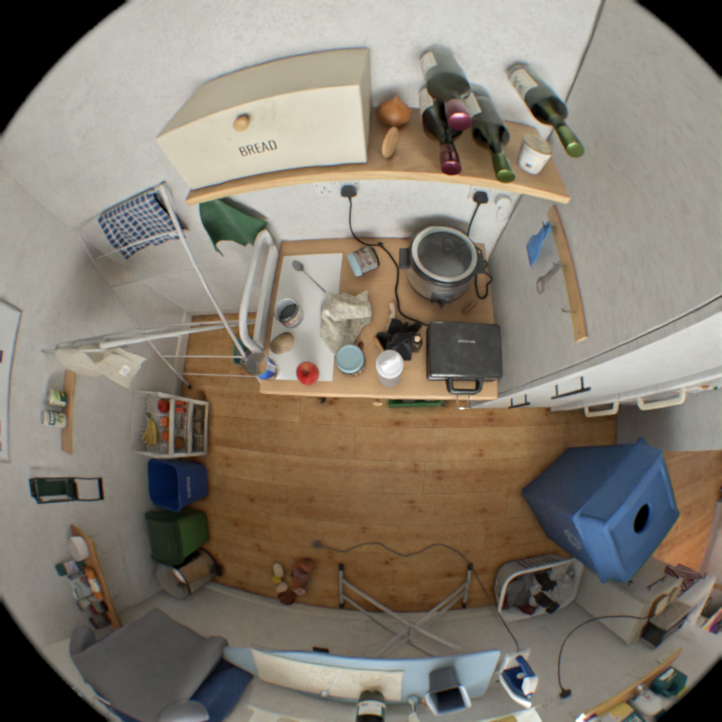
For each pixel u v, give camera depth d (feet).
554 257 2.083
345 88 0.981
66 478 2.209
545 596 3.986
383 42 1.081
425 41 1.049
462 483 5.372
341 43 1.078
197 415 5.536
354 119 1.196
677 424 3.415
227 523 5.277
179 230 2.612
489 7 0.626
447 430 5.575
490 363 2.984
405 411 5.665
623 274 1.255
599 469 3.628
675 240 0.777
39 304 1.877
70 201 1.703
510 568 4.596
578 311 1.749
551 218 1.965
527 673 1.641
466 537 5.151
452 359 3.002
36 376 1.913
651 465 2.638
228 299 5.503
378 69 1.338
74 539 1.869
